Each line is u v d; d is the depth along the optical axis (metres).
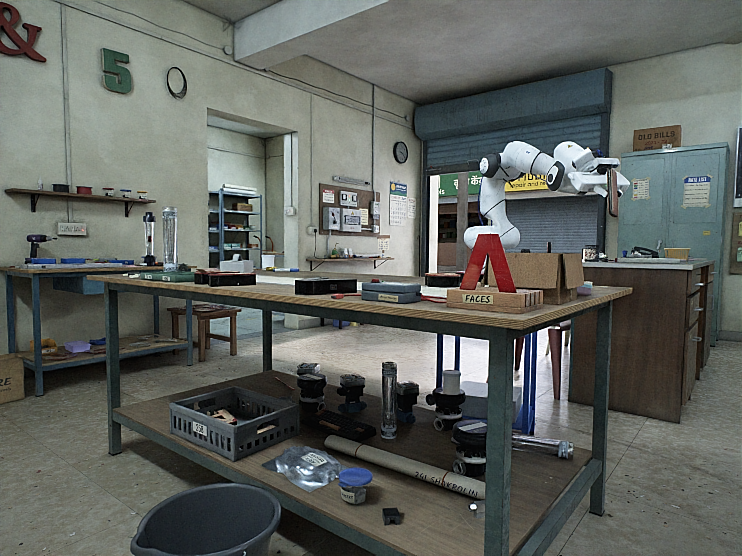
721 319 5.018
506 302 0.975
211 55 4.400
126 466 2.032
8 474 1.955
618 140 5.540
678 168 4.763
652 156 4.899
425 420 2.008
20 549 1.476
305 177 5.395
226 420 1.864
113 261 3.697
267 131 8.844
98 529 1.581
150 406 2.156
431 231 7.214
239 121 4.887
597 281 2.810
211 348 4.392
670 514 1.700
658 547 1.511
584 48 5.086
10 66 3.251
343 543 1.515
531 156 1.941
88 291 3.146
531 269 1.146
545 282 1.126
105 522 1.621
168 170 4.146
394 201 6.719
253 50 4.413
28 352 3.301
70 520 1.632
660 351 2.627
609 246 5.650
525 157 1.949
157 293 1.828
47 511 1.686
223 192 8.221
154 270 3.491
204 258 4.456
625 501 1.784
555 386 3.000
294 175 5.341
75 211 3.599
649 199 4.930
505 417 0.972
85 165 3.637
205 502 1.371
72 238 3.592
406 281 1.877
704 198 4.643
